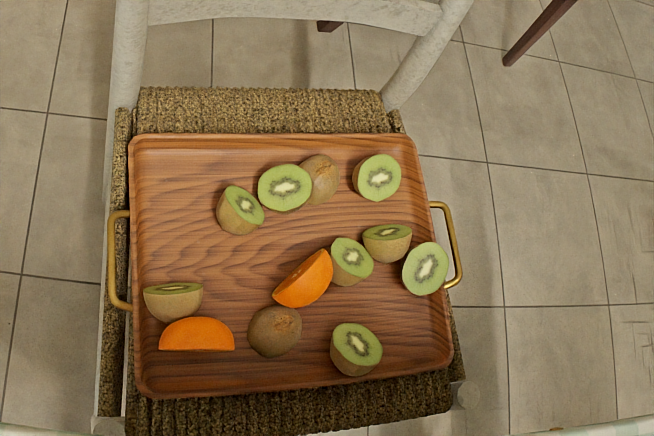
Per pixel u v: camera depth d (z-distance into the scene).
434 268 0.574
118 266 0.614
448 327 0.562
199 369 0.560
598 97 1.293
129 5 0.555
